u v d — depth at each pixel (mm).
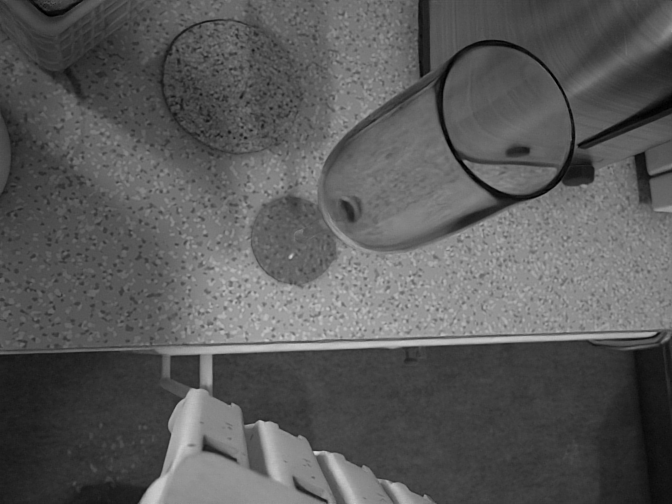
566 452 1541
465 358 1470
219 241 356
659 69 294
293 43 398
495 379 1494
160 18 365
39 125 328
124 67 351
